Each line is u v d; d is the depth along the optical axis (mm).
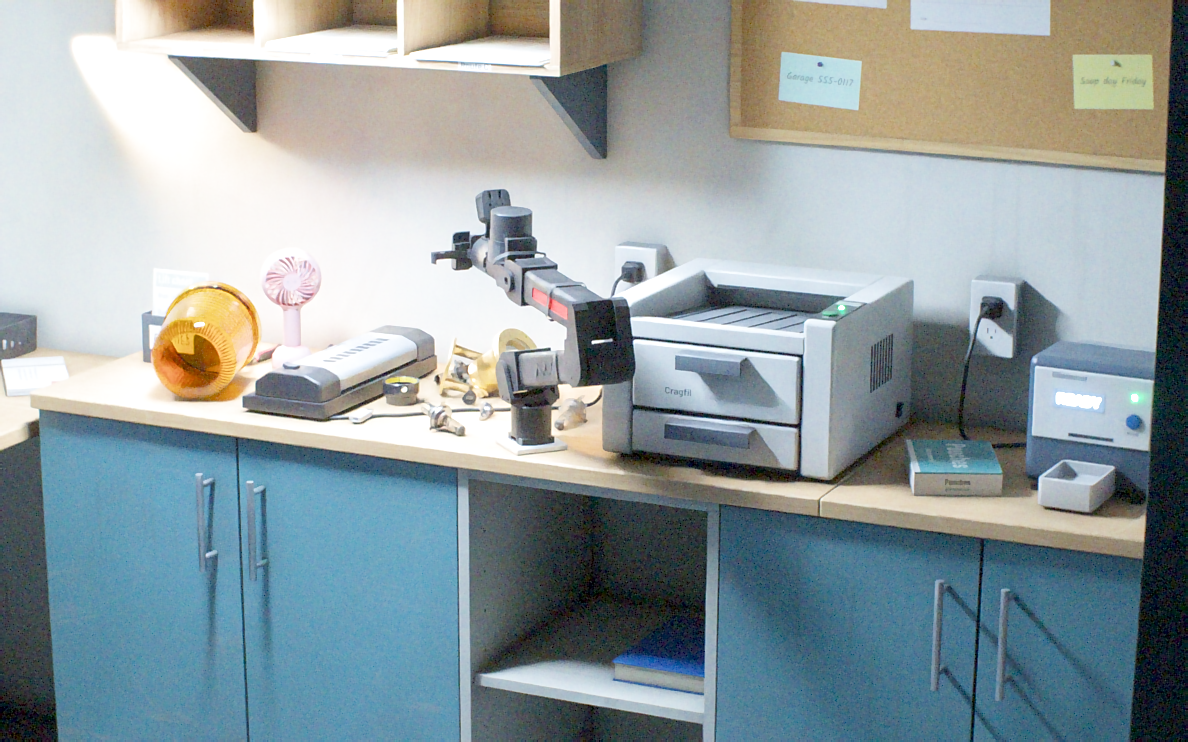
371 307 4420
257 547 4069
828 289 3899
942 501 3595
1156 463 650
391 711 4026
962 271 3945
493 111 4236
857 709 3673
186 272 4346
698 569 4238
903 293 3877
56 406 4166
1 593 4929
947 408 4004
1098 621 3485
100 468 4172
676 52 4072
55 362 4580
